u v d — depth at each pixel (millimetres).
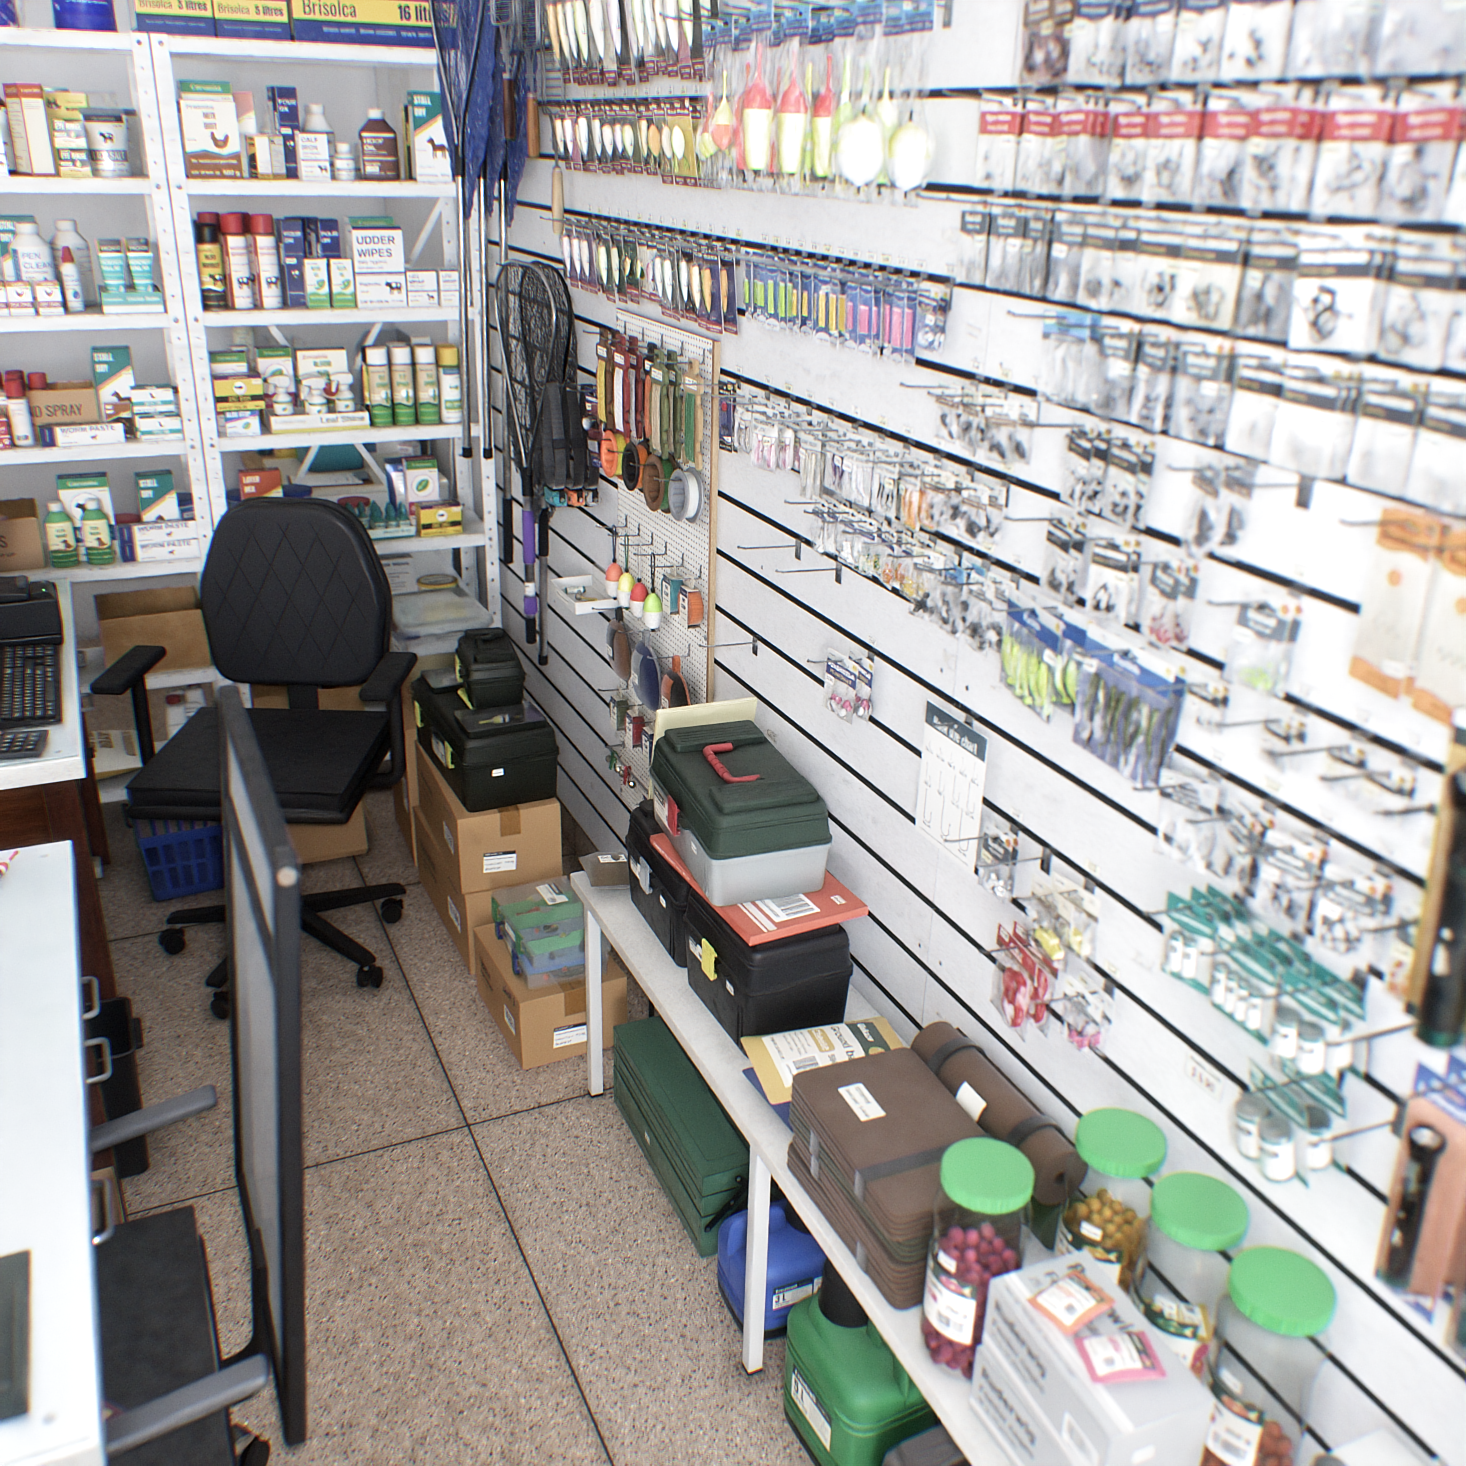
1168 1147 1634
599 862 2596
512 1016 2921
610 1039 2991
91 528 3498
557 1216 2526
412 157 3552
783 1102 2002
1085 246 1466
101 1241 1558
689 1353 2250
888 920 2186
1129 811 1628
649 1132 2627
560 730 3733
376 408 3686
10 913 2014
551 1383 2189
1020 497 1709
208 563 3192
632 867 2518
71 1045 1732
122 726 4507
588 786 3565
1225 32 1298
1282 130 1201
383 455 4487
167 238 3303
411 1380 2187
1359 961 1286
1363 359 1227
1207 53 1304
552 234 3177
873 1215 1680
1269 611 1345
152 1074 2870
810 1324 2037
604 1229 2499
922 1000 2124
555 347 3279
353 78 4649
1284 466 1269
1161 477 1477
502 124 3045
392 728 3092
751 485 2408
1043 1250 1787
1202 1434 1365
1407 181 1119
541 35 2932
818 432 2085
